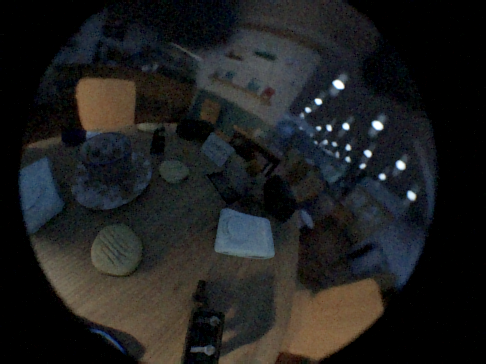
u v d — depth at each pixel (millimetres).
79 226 55
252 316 75
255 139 983
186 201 186
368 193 2556
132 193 125
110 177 98
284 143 11452
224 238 138
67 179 67
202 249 136
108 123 427
